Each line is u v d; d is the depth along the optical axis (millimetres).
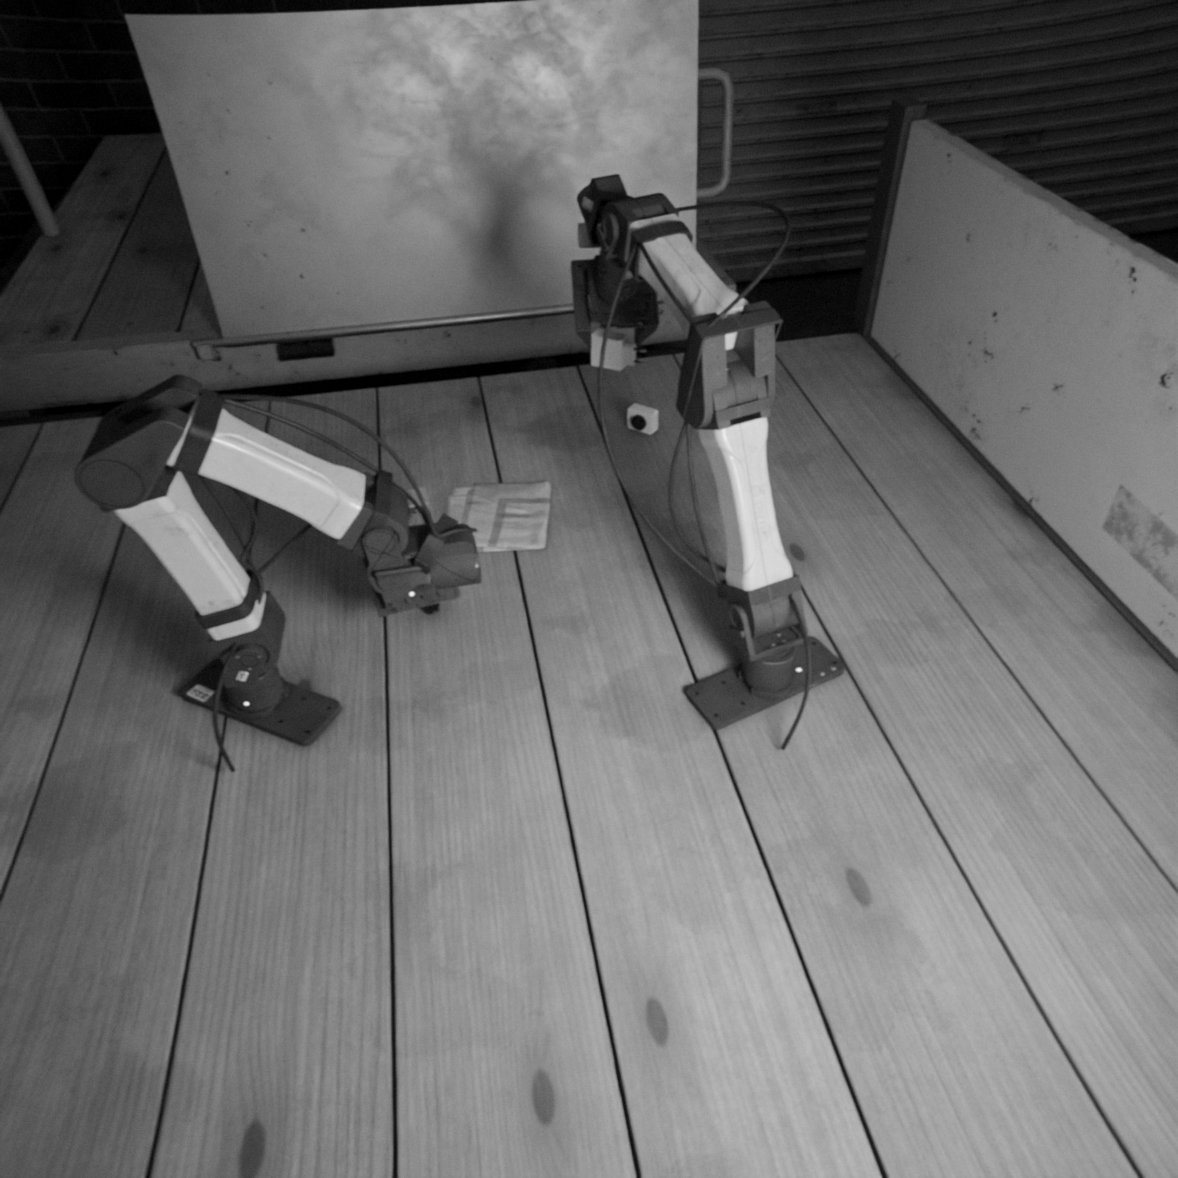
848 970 905
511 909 961
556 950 927
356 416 1712
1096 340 1251
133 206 2562
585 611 1296
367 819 1048
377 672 1218
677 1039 862
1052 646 1225
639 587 1332
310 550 1416
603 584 1339
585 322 1297
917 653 1219
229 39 1686
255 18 1677
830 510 1457
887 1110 815
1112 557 1280
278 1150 807
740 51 3595
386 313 1978
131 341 1957
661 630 1263
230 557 1042
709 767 1088
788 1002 884
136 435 875
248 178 1802
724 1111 817
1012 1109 816
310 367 2039
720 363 1000
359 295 1949
